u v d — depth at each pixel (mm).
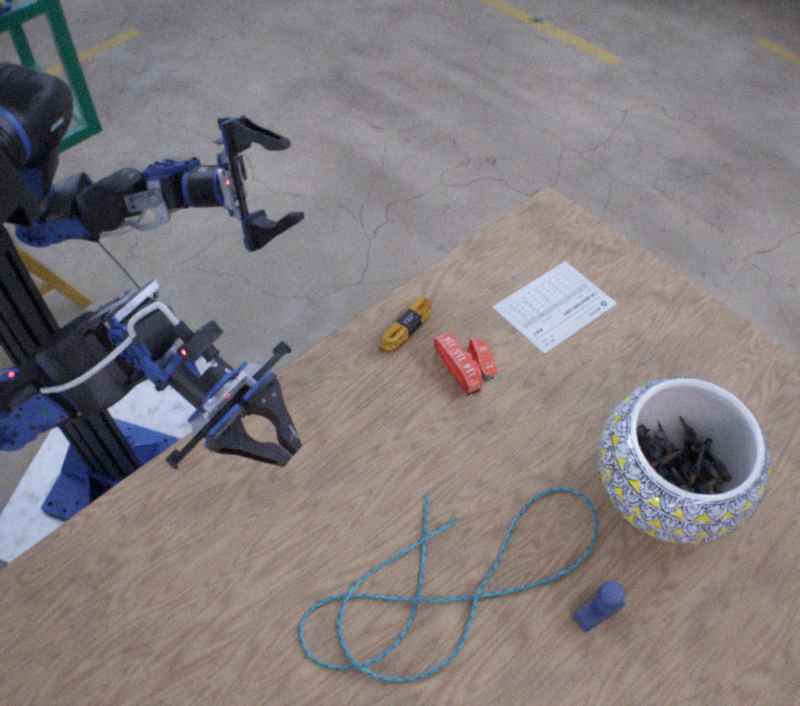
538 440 908
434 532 830
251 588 797
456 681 736
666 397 866
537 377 964
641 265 1085
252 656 751
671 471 829
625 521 841
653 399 867
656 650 749
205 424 706
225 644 758
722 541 823
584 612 758
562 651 753
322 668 744
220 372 707
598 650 752
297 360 982
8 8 1525
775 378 961
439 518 847
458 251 1100
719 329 1012
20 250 1864
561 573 801
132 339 682
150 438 1333
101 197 926
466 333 1008
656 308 1034
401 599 784
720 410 846
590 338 1002
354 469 886
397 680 733
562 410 934
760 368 971
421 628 771
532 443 906
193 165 921
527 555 819
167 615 776
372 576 806
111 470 1181
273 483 875
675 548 819
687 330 1010
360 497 864
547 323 1016
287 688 731
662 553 816
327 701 724
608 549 821
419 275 1072
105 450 1166
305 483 875
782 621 761
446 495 865
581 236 1120
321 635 766
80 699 716
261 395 727
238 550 823
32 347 910
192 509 853
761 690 716
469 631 768
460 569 810
